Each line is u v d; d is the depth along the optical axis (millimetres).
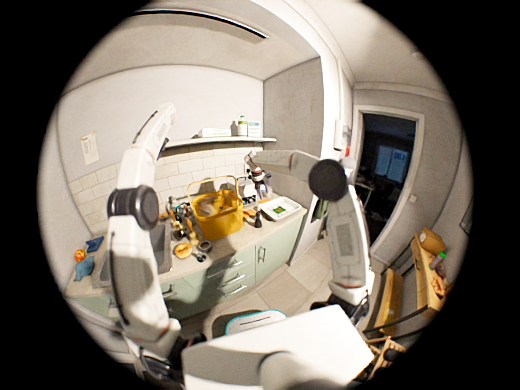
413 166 474
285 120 784
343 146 760
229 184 875
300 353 56
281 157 363
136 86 285
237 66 546
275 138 934
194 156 762
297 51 341
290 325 107
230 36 239
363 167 2274
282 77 628
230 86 678
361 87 660
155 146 223
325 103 498
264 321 512
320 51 305
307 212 853
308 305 728
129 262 94
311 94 529
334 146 731
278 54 400
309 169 273
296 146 785
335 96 554
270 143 1004
